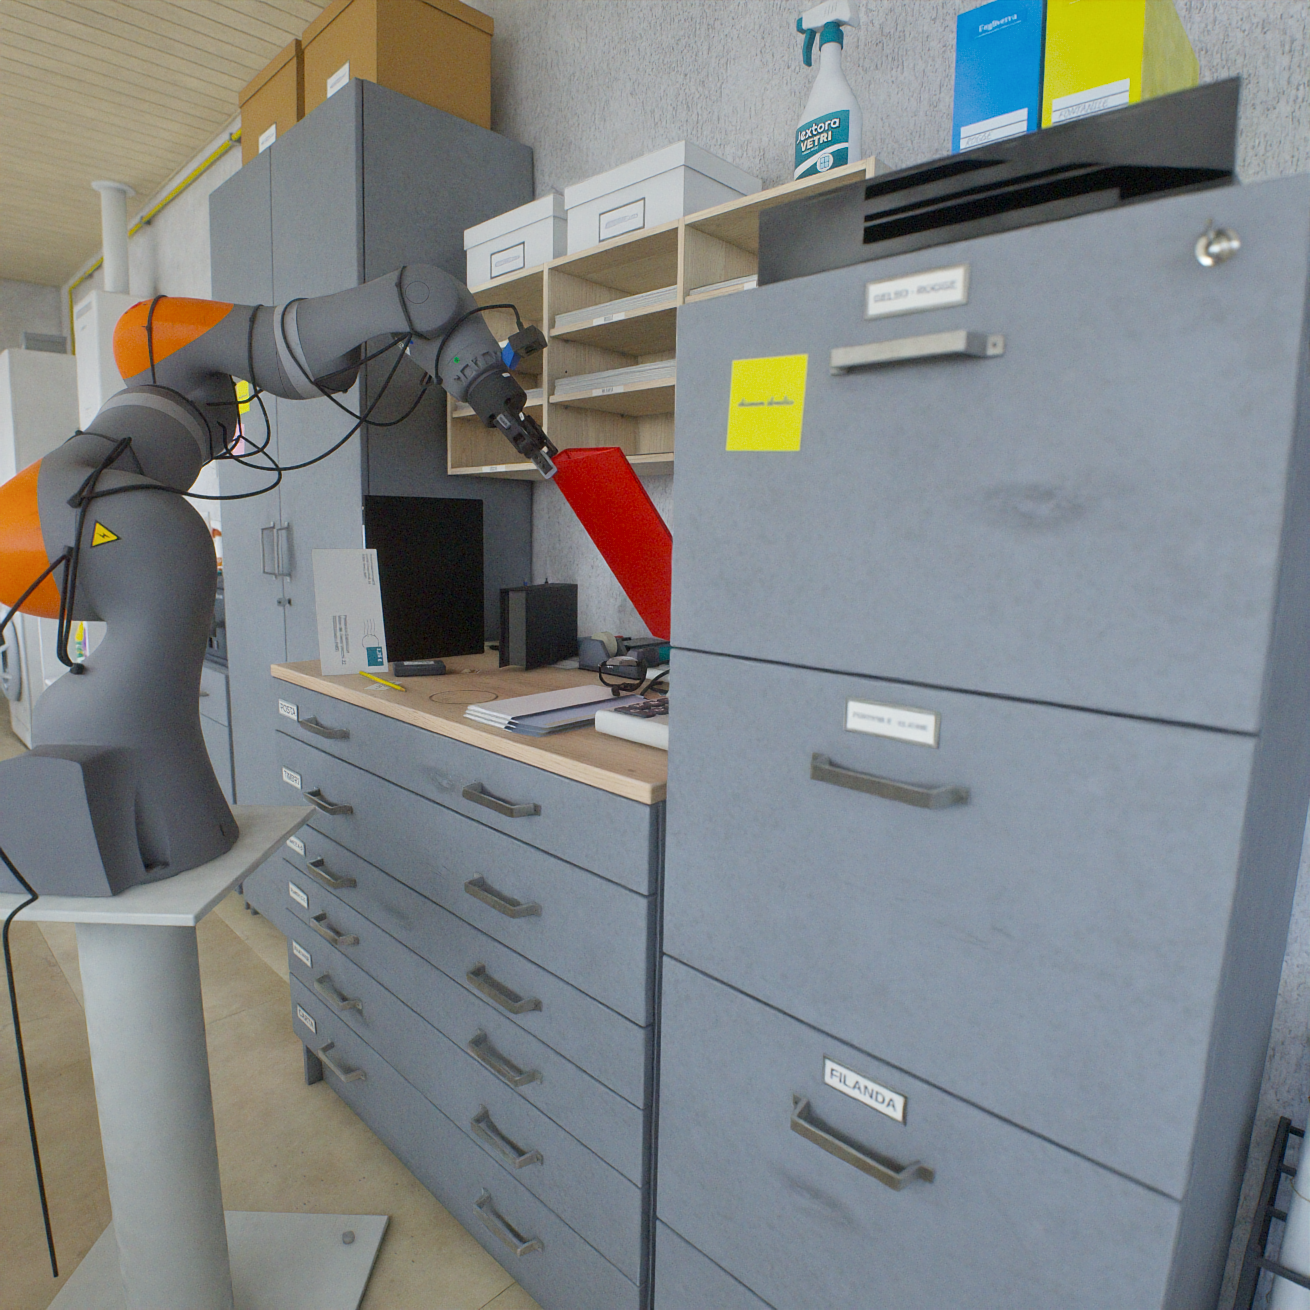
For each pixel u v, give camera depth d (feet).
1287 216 1.414
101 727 2.809
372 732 4.017
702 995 2.617
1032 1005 1.876
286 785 4.854
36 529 2.674
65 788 2.648
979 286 1.811
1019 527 1.803
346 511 5.382
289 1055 5.575
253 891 7.336
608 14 5.239
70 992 6.211
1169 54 2.630
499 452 5.817
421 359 3.807
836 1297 2.348
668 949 2.706
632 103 5.170
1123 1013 1.737
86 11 7.387
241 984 6.430
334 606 4.640
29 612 2.825
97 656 2.854
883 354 1.884
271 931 7.300
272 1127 4.881
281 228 5.716
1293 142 2.918
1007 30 2.656
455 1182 3.891
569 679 4.543
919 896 2.055
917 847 2.047
